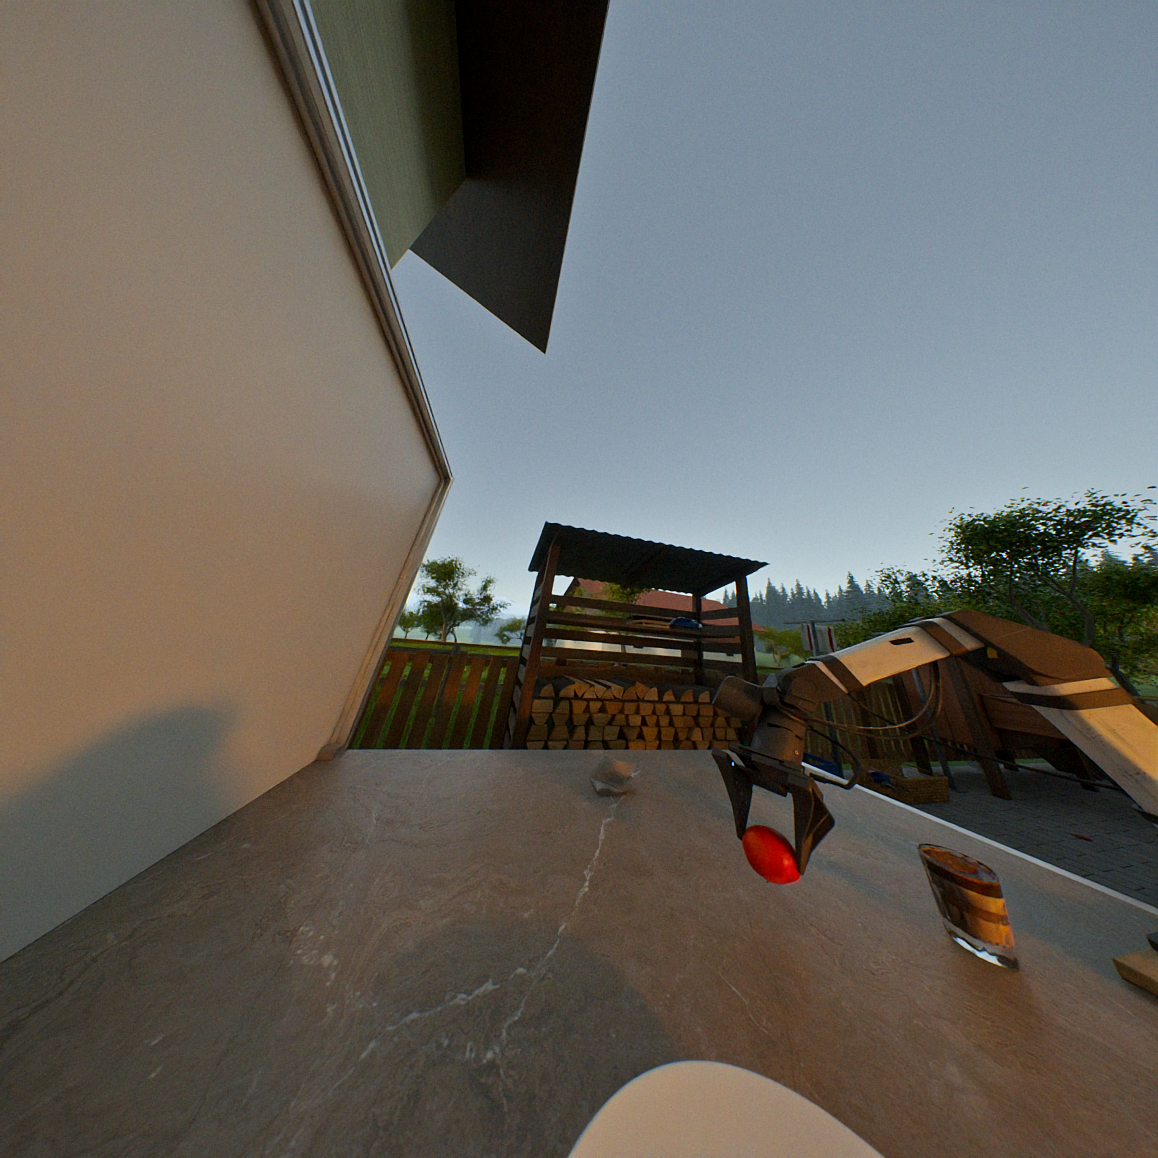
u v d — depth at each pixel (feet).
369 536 1.842
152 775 0.920
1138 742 0.965
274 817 1.278
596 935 0.875
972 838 1.572
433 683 6.066
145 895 0.882
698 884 1.101
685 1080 0.536
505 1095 0.554
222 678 1.078
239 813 1.285
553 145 5.518
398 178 4.627
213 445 0.868
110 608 0.730
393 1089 0.550
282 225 0.911
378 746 7.490
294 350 1.049
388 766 1.841
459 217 7.530
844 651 1.386
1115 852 5.294
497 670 6.498
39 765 0.675
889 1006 0.753
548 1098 0.554
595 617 7.443
